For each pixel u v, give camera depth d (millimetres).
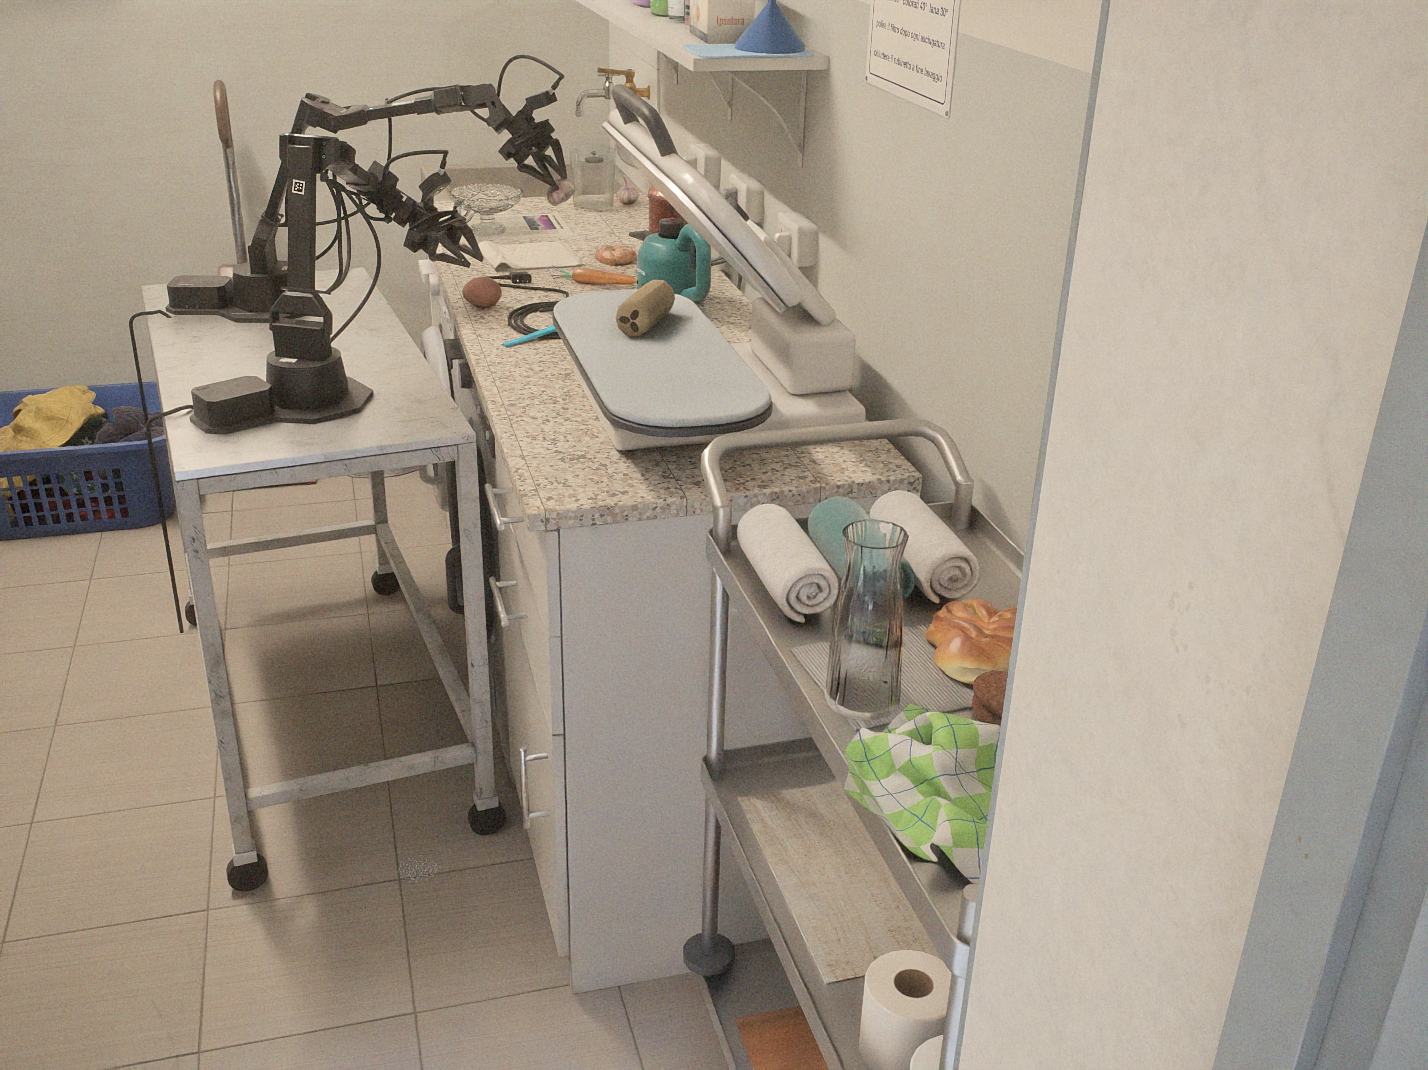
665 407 1970
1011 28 1756
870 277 2288
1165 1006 801
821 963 1662
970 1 1855
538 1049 2217
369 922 2463
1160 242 732
